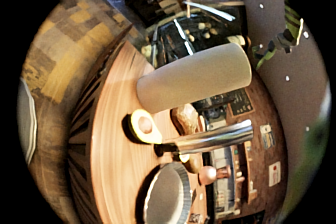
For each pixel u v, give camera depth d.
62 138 0.432
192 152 0.213
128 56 0.244
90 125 0.129
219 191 1.563
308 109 0.496
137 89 0.248
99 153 0.116
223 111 1.900
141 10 2.163
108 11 1.034
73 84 0.626
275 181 1.016
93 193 0.074
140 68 0.292
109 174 0.115
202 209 0.432
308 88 0.432
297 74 0.643
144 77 0.254
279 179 0.964
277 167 1.163
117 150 0.150
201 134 0.215
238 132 0.174
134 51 0.277
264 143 1.622
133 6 1.916
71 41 0.510
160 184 0.214
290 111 1.088
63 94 0.509
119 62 0.207
